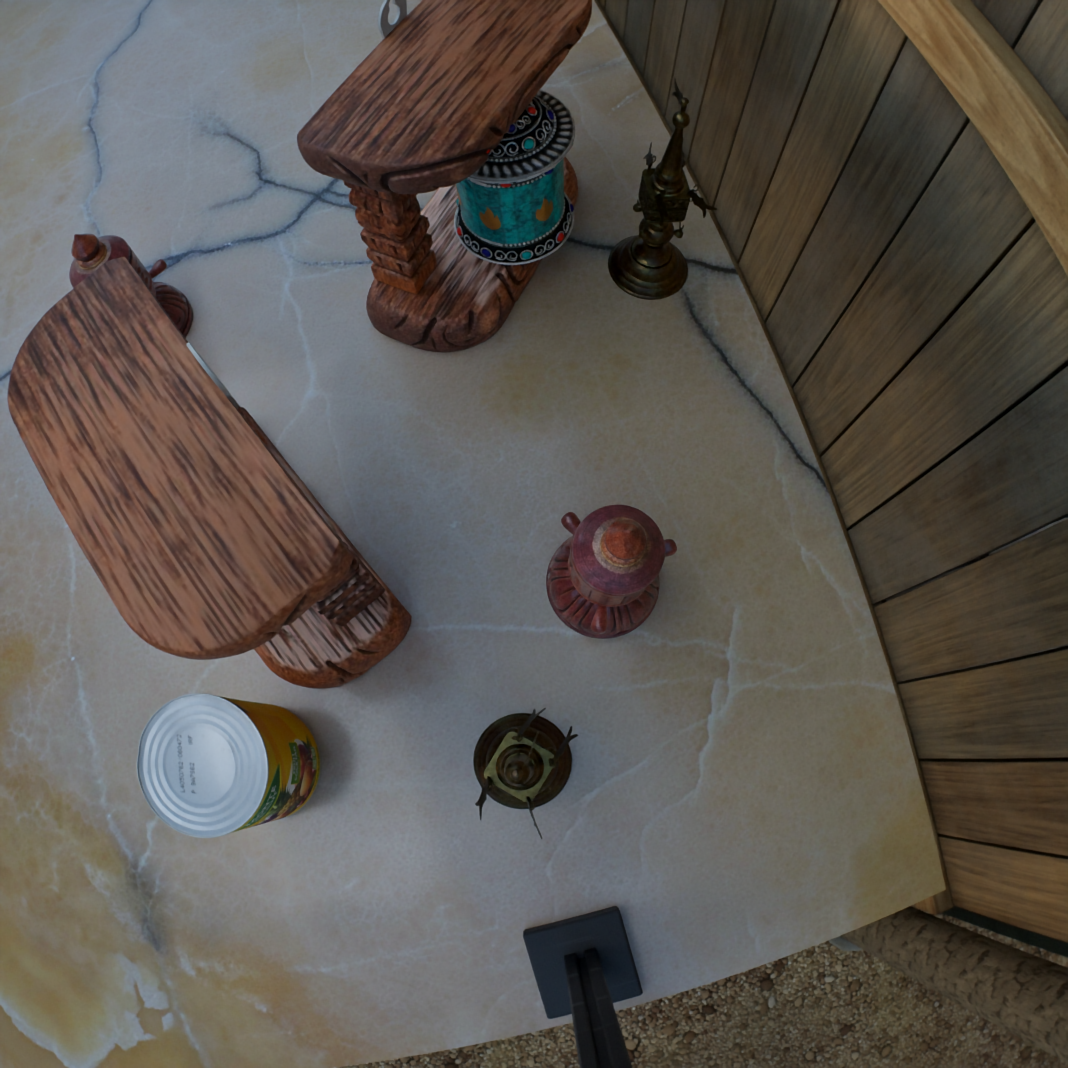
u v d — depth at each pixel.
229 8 0.648
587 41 0.619
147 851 0.443
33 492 0.508
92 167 0.591
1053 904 0.727
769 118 0.976
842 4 0.699
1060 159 0.467
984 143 0.585
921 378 0.833
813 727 0.464
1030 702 0.747
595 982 0.354
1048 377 0.619
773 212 1.072
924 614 0.960
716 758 0.460
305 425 0.518
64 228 0.573
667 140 0.584
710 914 0.434
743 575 0.489
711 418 0.518
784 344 1.185
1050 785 0.724
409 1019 0.417
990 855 0.870
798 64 0.845
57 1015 0.408
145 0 0.663
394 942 0.431
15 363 0.317
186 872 0.440
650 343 0.532
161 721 0.368
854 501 1.093
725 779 0.456
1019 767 0.784
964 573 0.842
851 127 0.792
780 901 0.435
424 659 0.477
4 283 0.560
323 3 0.643
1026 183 0.517
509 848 0.447
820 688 0.470
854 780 0.454
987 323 0.680
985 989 0.732
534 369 0.527
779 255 1.102
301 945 0.429
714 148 1.194
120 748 0.461
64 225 0.574
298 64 0.617
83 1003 0.412
